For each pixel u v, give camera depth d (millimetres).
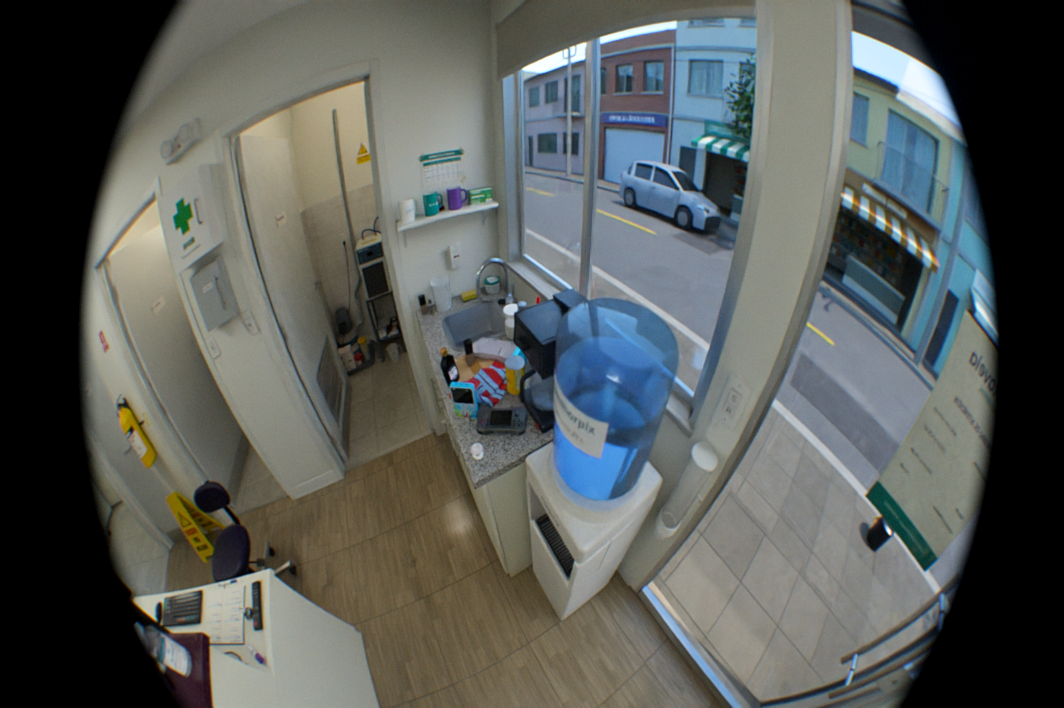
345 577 1182
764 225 409
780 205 364
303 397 1350
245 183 744
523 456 863
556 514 693
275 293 1096
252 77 480
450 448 1967
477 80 1153
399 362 2696
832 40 127
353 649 821
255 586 464
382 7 705
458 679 907
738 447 584
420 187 1275
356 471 1747
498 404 1023
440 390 1074
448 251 1524
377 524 1480
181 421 787
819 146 248
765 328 465
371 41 774
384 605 1123
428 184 1290
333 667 604
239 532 777
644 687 848
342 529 1404
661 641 1007
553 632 1110
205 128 400
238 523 856
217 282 706
